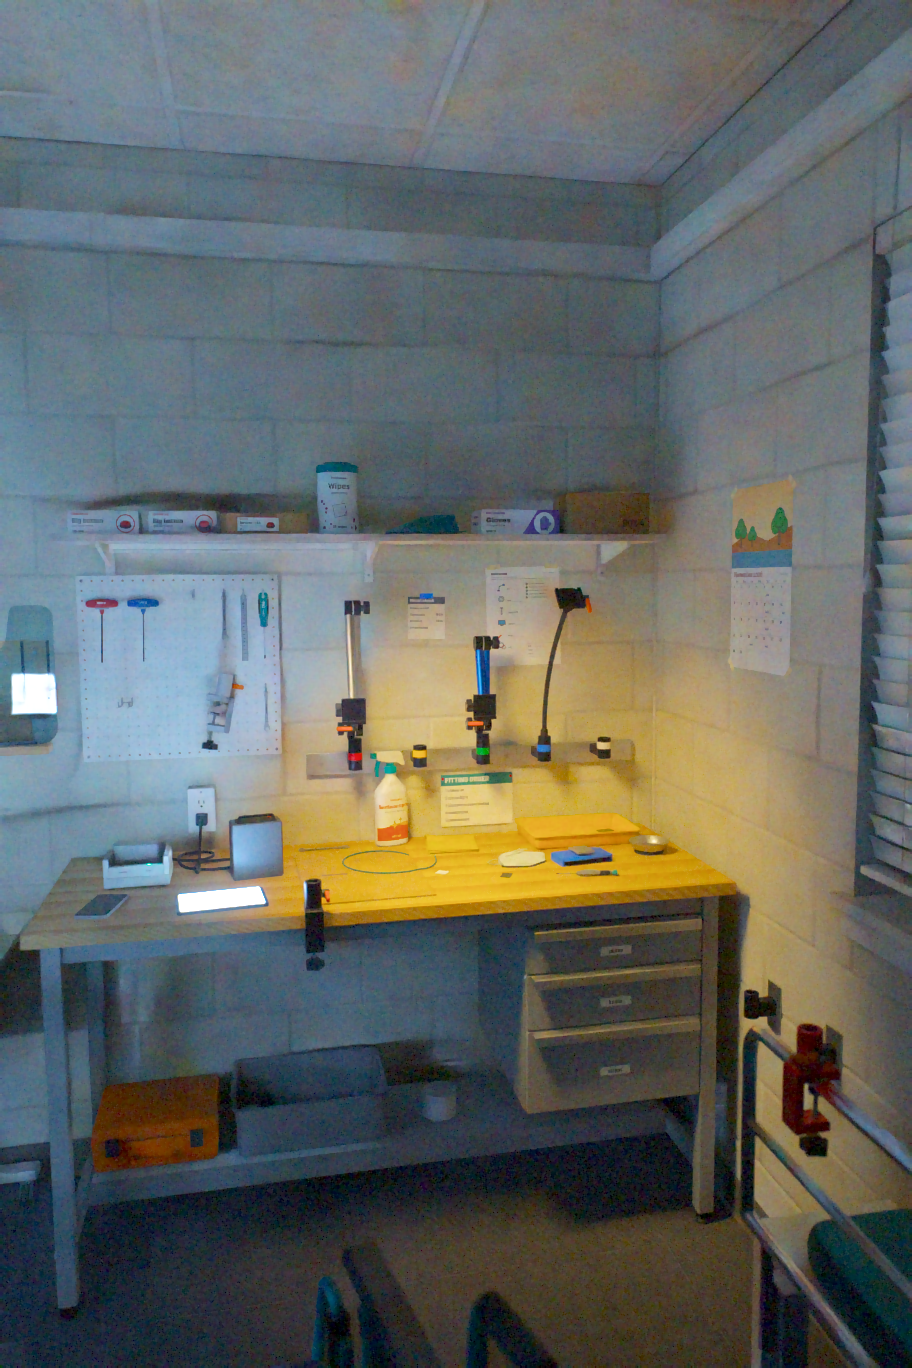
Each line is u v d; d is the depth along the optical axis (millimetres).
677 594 2761
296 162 2596
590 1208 2552
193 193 2552
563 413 2803
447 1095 2696
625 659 2908
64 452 2545
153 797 2669
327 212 2623
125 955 2140
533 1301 2225
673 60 2112
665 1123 2681
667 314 2774
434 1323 2162
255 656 2691
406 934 2264
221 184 2563
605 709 2911
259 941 2196
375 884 2374
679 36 2019
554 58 2100
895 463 1869
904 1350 1412
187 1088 2605
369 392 2688
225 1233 2467
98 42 2024
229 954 2750
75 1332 2145
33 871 2624
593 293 2789
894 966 1858
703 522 2590
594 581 2867
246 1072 2717
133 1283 2293
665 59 2108
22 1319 2184
